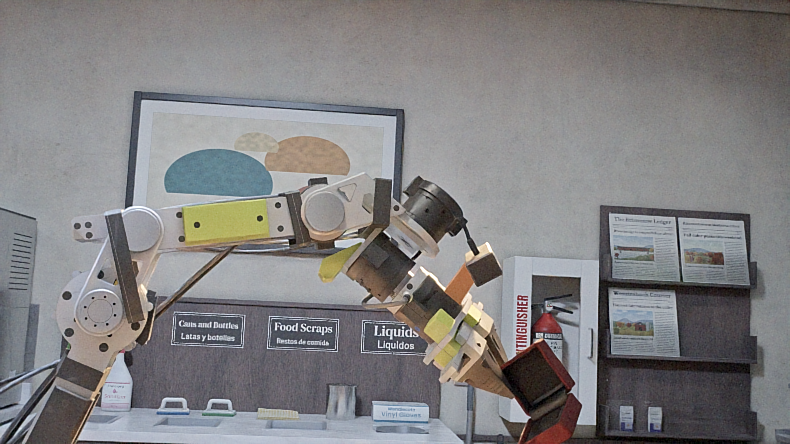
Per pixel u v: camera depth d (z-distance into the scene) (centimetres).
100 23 339.6
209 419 301.5
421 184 90.0
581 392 321.1
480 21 354.9
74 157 332.8
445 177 346.2
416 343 334.6
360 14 350.3
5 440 82.6
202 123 336.3
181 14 343.1
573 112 354.5
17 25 336.3
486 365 84.0
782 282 355.1
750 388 348.8
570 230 348.8
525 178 349.4
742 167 359.0
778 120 362.8
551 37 357.1
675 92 359.8
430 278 87.4
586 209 350.4
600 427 338.1
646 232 348.0
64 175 331.7
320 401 328.9
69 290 79.0
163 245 81.3
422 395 332.9
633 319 342.4
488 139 349.7
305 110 340.8
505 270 339.8
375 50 349.2
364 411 330.1
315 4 348.9
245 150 336.7
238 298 333.0
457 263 342.8
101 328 78.3
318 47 347.1
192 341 326.4
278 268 335.7
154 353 324.9
